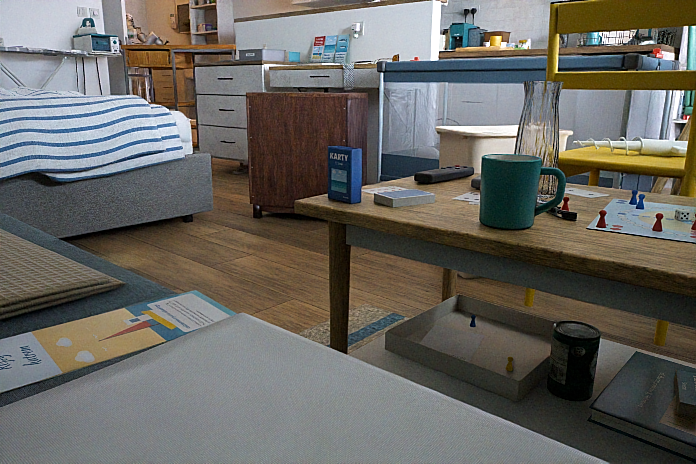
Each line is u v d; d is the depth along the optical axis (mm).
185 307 556
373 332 1457
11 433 336
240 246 2241
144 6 7993
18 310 535
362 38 3517
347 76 3114
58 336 489
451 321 1175
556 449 324
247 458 315
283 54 3726
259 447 325
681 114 3646
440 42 4450
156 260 2052
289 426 344
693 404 796
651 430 769
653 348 1390
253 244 2271
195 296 585
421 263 2046
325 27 3709
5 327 524
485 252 730
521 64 2282
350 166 907
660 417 798
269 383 393
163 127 2367
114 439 332
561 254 664
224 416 355
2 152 1860
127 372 410
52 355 455
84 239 2322
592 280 692
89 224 2212
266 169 2634
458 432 338
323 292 1748
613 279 631
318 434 336
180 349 444
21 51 4081
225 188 3509
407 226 803
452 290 1312
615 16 1326
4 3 4286
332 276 973
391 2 3319
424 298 1706
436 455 317
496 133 1731
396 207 899
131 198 2326
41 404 368
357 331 1462
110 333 496
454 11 4761
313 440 331
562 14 1411
